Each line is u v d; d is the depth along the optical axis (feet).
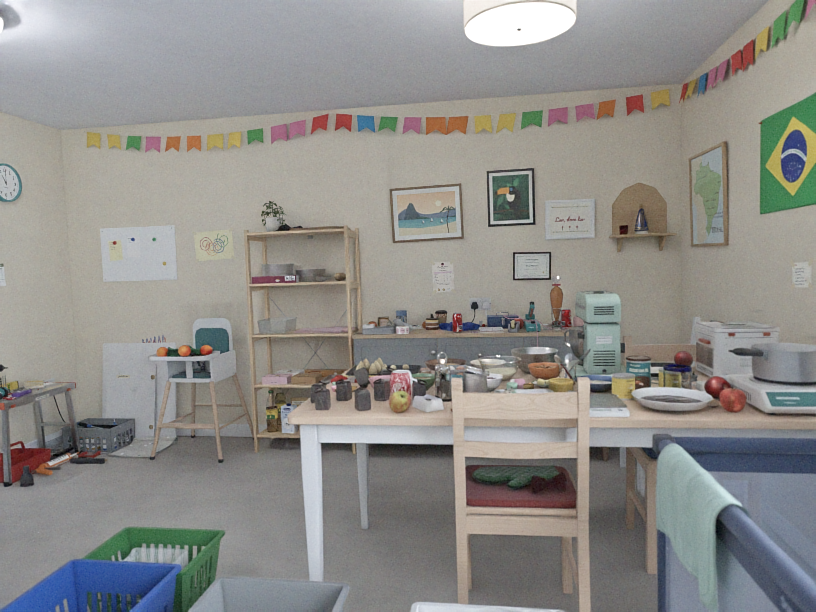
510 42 7.632
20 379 13.182
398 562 8.050
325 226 12.637
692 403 5.790
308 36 9.210
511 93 12.684
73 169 14.602
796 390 5.741
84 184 14.585
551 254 12.988
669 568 5.250
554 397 5.717
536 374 7.658
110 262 14.578
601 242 12.810
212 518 9.682
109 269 14.595
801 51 7.602
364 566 7.972
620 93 12.545
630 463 8.671
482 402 5.819
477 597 7.146
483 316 13.308
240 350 14.255
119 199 14.469
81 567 6.525
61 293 14.497
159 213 14.334
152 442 13.937
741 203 9.516
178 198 14.232
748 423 5.624
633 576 7.504
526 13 6.755
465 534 6.078
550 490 6.378
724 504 3.830
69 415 13.282
